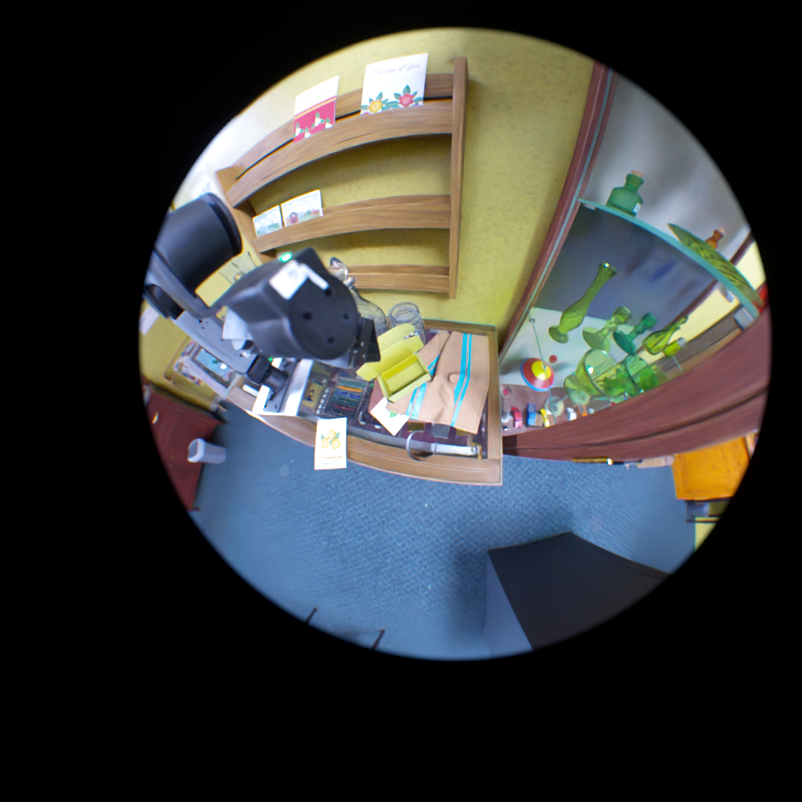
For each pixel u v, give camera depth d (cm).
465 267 38.0
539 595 23.3
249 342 7.7
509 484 91.1
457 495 86.9
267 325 6.1
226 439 74.9
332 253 35.7
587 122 9.2
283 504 62.6
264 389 32.3
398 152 18.5
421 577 50.7
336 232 26.1
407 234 32.0
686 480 53.5
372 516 73.4
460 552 63.3
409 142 17.2
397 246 34.5
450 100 10.4
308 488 75.8
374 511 75.7
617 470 87.8
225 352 16.0
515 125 13.8
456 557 61.0
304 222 23.3
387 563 54.5
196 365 35.6
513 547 63.0
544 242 28.8
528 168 19.3
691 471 52.6
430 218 24.3
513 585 32.3
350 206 23.7
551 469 95.7
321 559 45.7
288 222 24.0
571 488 85.5
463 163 19.3
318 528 59.9
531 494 86.0
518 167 19.5
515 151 17.4
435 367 41.6
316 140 11.6
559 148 15.2
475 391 38.0
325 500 73.7
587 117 8.7
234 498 47.2
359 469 91.6
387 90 8.6
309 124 9.9
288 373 35.4
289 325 6.1
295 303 6.3
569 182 17.8
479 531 72.2
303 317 7.6
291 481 75.3
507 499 84.9
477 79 8.3
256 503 54.2
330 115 9.8
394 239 33.1
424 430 30.9
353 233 31.5
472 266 37.6
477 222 28.9
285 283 5.6
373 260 37.8
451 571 54.6
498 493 87.6
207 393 79.4
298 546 46.4
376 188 23.7
